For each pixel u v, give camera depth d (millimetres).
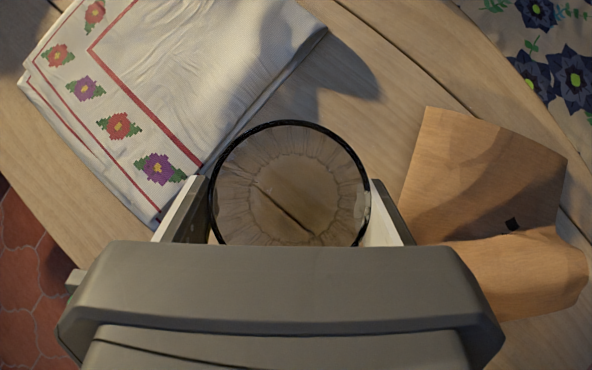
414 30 227
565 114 222
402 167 226
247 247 78
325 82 228
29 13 236
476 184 206
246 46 216
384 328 62
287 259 76
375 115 227
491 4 223
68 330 63
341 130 227
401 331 62
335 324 62
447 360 56
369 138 226
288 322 61
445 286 69
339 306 65
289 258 76
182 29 227
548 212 218
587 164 220
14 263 1090
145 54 227
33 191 232
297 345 59
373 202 123
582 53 222
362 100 227
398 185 225
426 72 230
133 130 226
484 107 225
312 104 228
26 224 1091
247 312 63
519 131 224
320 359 57
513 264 180
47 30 235
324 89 228
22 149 233
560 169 211
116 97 227
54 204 232
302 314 63
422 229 220
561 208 225
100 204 230
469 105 225
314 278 71
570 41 223
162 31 227
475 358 72
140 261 72
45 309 1083
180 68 226
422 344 59
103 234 230
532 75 223
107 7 229
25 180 233
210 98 221
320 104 228
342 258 76
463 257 205
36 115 233
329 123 227
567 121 222
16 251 1090
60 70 229
